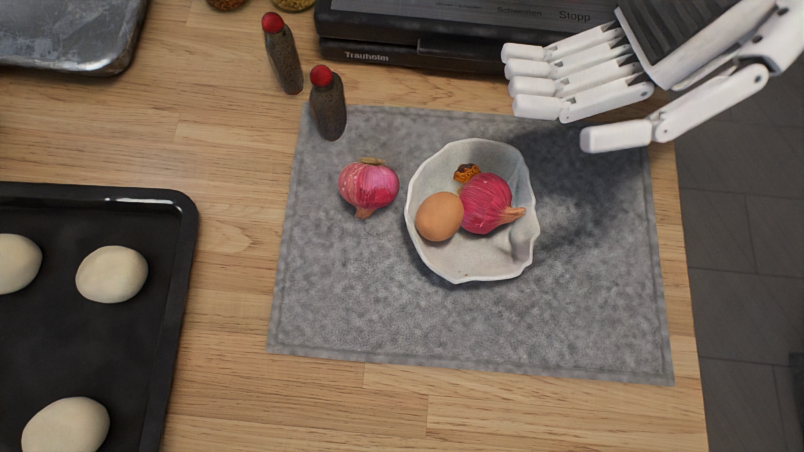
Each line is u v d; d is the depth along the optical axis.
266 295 0.424
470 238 0.429
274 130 0.476
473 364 0.406
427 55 0.450
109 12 0.514
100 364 0.401
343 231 0.440
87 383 0.396
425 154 0.467
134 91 0.485
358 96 0.491
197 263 0.431
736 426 1.250
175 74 0.493
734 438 1.241
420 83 0.498
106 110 0.478
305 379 0.403
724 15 0.208
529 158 0.469
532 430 0.395
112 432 0.385
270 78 0.495
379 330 0.413
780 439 1.244
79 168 0.457
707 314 1.341
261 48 0.506
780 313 1.347
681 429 0.398
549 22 0.434
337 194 0.451
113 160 0.461
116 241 0.435
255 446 0.385
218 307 0.419
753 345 1.317
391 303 0.421
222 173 0.460
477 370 0.409
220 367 0.404
